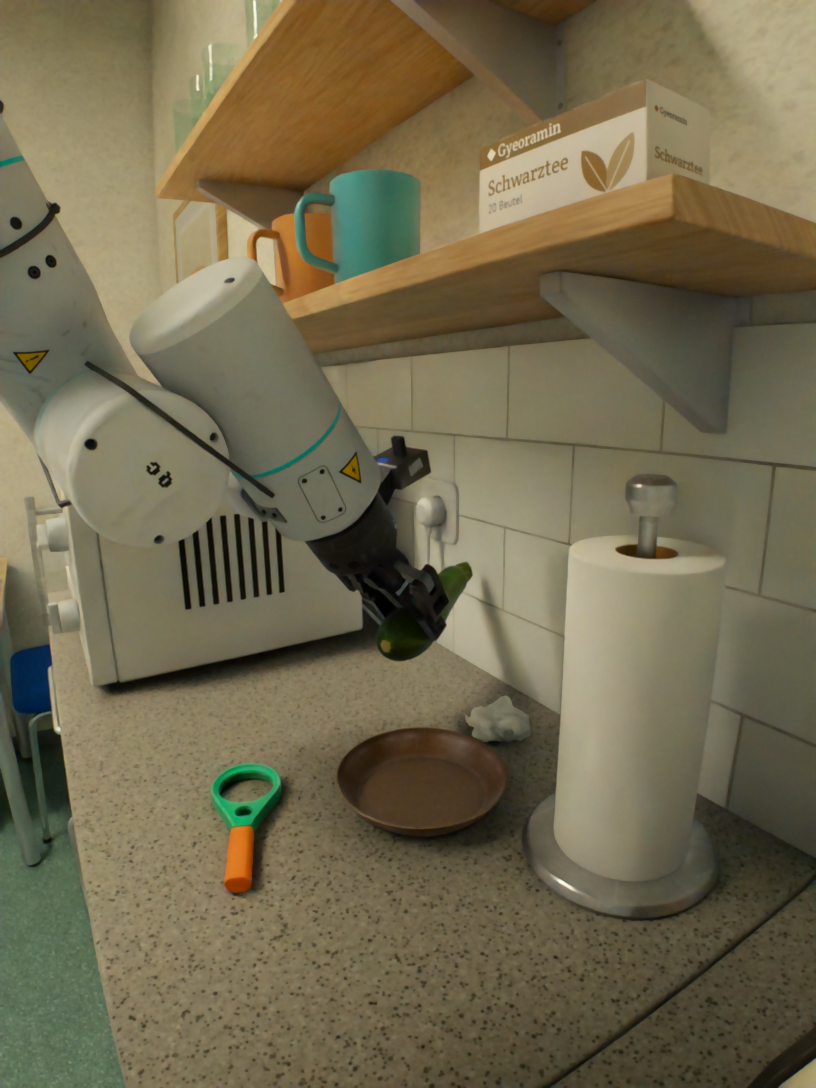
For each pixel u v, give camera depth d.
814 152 0.384
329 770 0.583
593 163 0.339
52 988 1.266
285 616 0.828
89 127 1.956
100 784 0.558
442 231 0.752
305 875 0.451
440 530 0.822
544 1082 0.297
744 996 0.336
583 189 0.348
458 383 0.755
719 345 0.448
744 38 0.405
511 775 0.571
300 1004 0.346
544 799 0.517
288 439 0.424
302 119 0.766
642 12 0.471
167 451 0.379
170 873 0.450
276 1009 0.342
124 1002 0.341
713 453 0.484
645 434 0.537
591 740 0.413
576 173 0.350
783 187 0.408
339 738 0.638
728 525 0.481
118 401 0.358
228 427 0.412
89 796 0.540
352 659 0.827
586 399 0.588
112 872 0.449
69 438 0.361
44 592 0.791
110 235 2.068
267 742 0.632
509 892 0.432
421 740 0.604
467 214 0.708
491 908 0.418
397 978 0.364
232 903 0.423
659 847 0.414
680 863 0.431
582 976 0.360
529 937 0.392
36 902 1.517
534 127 0.369
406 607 0.575
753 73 0.407
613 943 0.384
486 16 0.510
